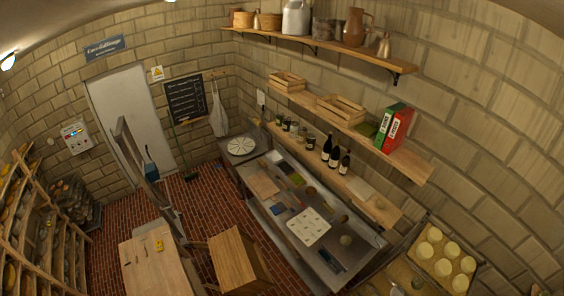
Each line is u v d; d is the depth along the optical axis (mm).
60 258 1091
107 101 2018
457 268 802
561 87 265
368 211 1323
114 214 2435
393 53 979
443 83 806
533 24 286
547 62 296
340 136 1618
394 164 1022
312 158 1744
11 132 842
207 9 2143
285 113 2194
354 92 1335
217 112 3117
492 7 424
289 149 2411
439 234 960
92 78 1714
